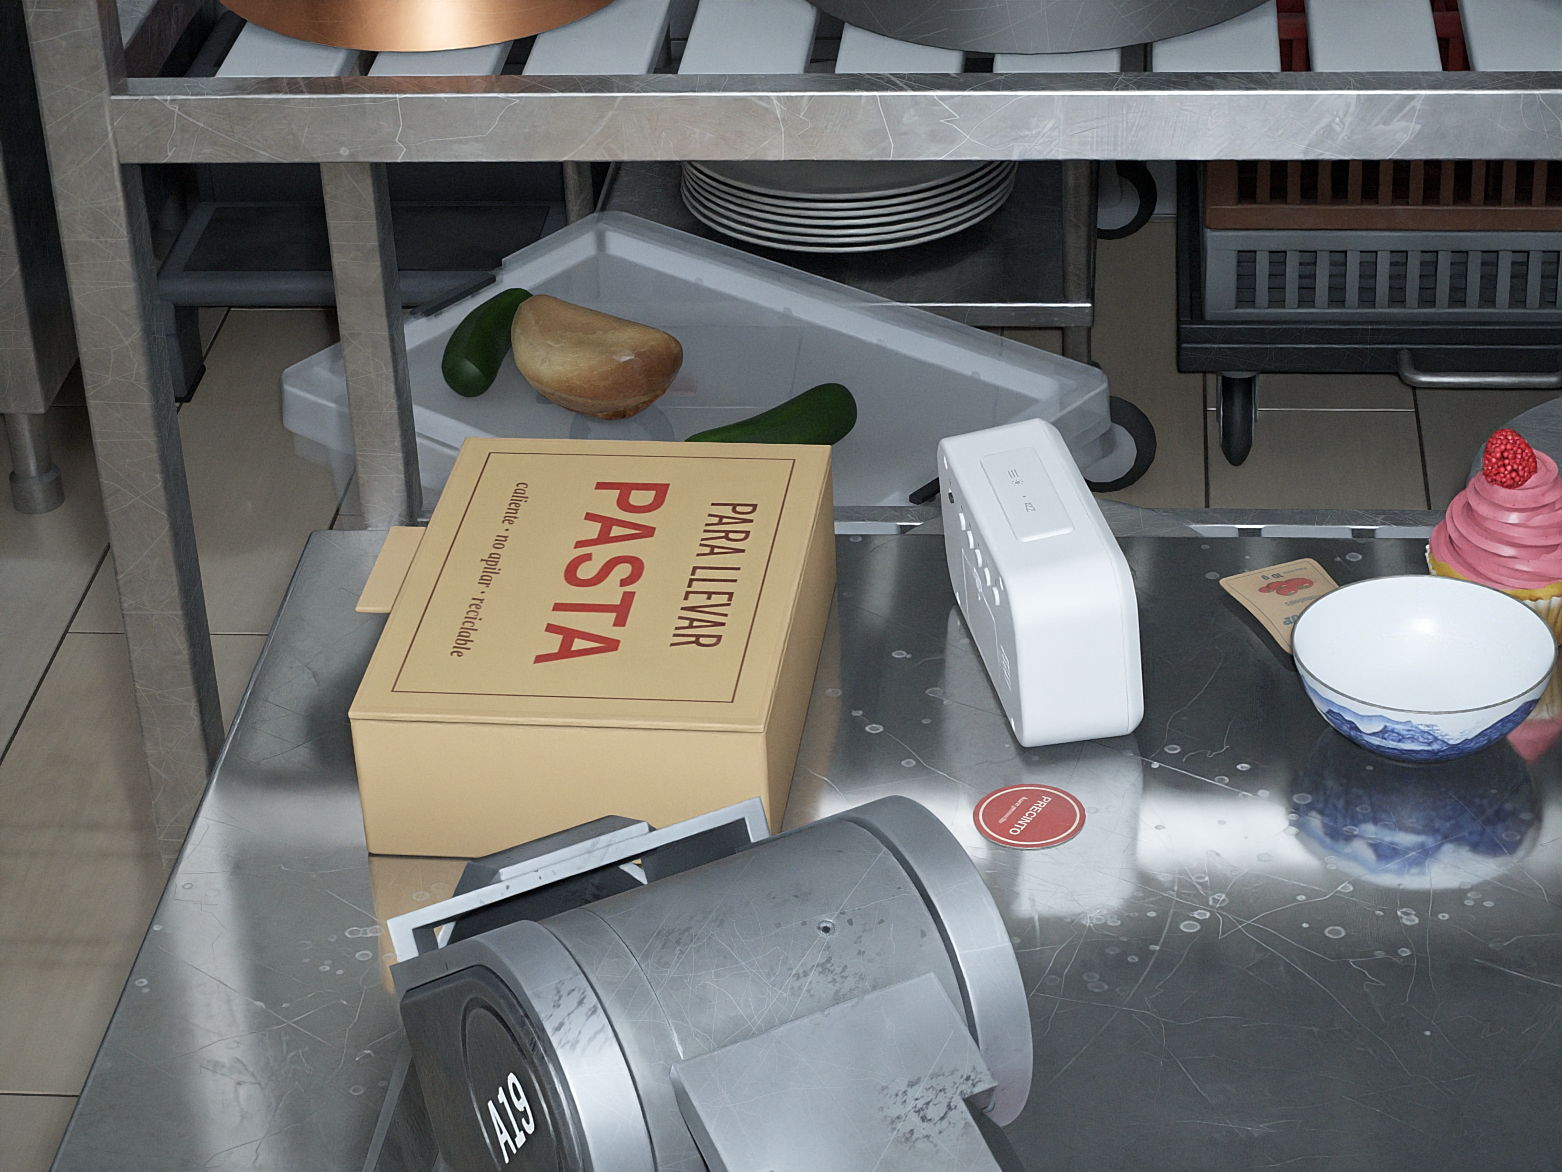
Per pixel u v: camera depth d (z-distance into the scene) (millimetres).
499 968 578
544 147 1383
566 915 591
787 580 1279
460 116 1379
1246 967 1169
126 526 1488
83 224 1416
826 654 1349
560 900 701
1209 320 3138
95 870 2785
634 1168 565
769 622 1254
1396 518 1938
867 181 3220
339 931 1208
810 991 579
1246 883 1209
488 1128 603
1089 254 3110
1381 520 1936
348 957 1195
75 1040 2597
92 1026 2611
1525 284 3192
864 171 3239
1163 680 1323
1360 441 3300
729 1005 575
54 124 1394
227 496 3301
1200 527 1939
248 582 3162
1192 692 1315
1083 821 1244
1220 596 1373
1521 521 1312
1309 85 1346
